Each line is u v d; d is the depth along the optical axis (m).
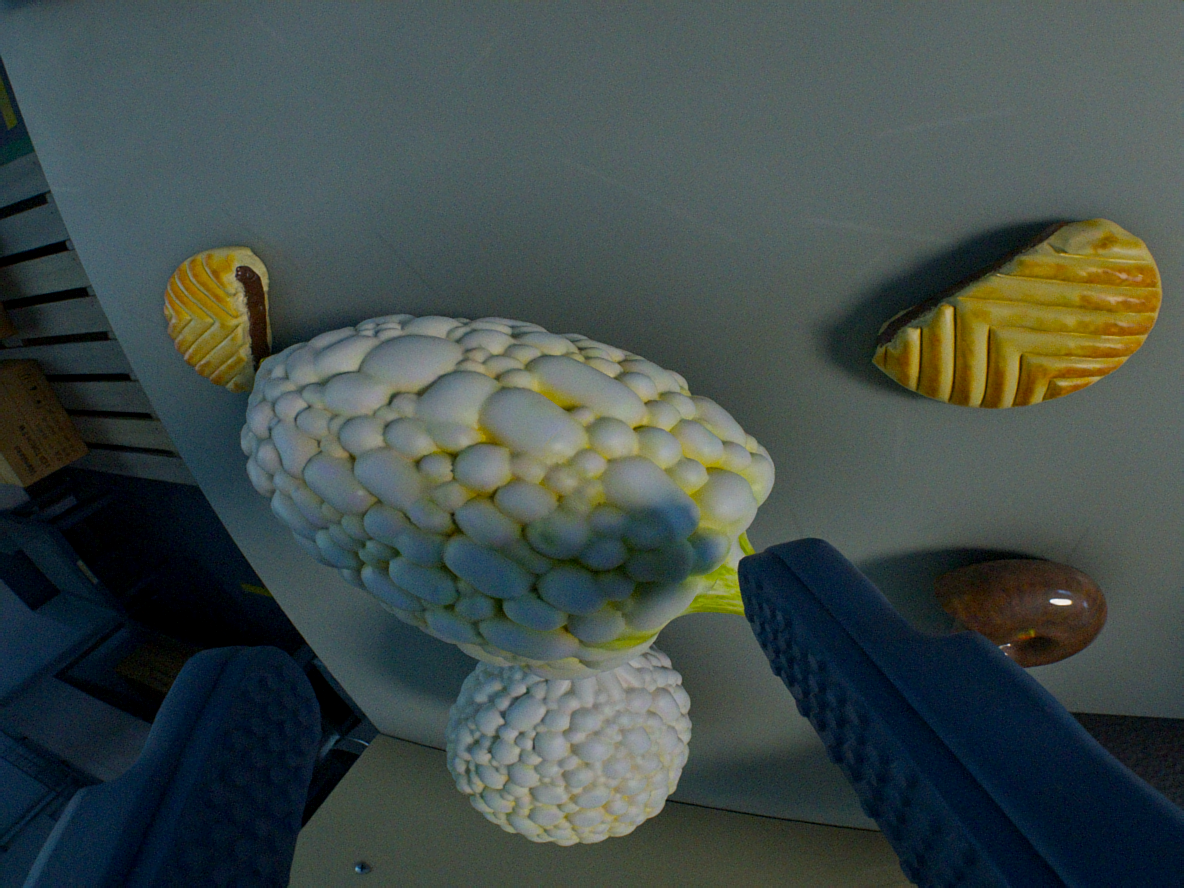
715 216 0.126
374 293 0.164
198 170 0.154
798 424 0.151
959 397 0.122
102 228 0.178
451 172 0.136
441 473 0.099
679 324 0.145
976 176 0.105
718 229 0.128
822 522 0.168
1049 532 0.147
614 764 0.169
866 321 0.130
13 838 1.778
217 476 0.244
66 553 1.729
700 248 0.132
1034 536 0.149
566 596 0.096
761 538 0.178
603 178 0.128
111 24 0.130
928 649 0.053
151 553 2.158
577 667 0.111
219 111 0.140
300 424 0.109
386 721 0.363
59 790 1.974
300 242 0.160
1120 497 0.135
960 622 0.151
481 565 0.096
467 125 0.128
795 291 0.131
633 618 0.100
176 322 0.173
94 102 0.148
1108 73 0.085
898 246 0.118
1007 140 0.098
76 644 2.178
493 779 0.175
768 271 0.130
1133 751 0.165
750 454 0.114
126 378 1.518
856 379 0.140
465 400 0.102
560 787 0.171
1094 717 0.181
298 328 0.180
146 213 0.169
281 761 0.066
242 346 0.174
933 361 0.117
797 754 0.249
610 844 0.295
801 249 0.125
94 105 0.149
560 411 0.101
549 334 0.118
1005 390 0.116
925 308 0.117
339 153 0.140
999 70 0.091
